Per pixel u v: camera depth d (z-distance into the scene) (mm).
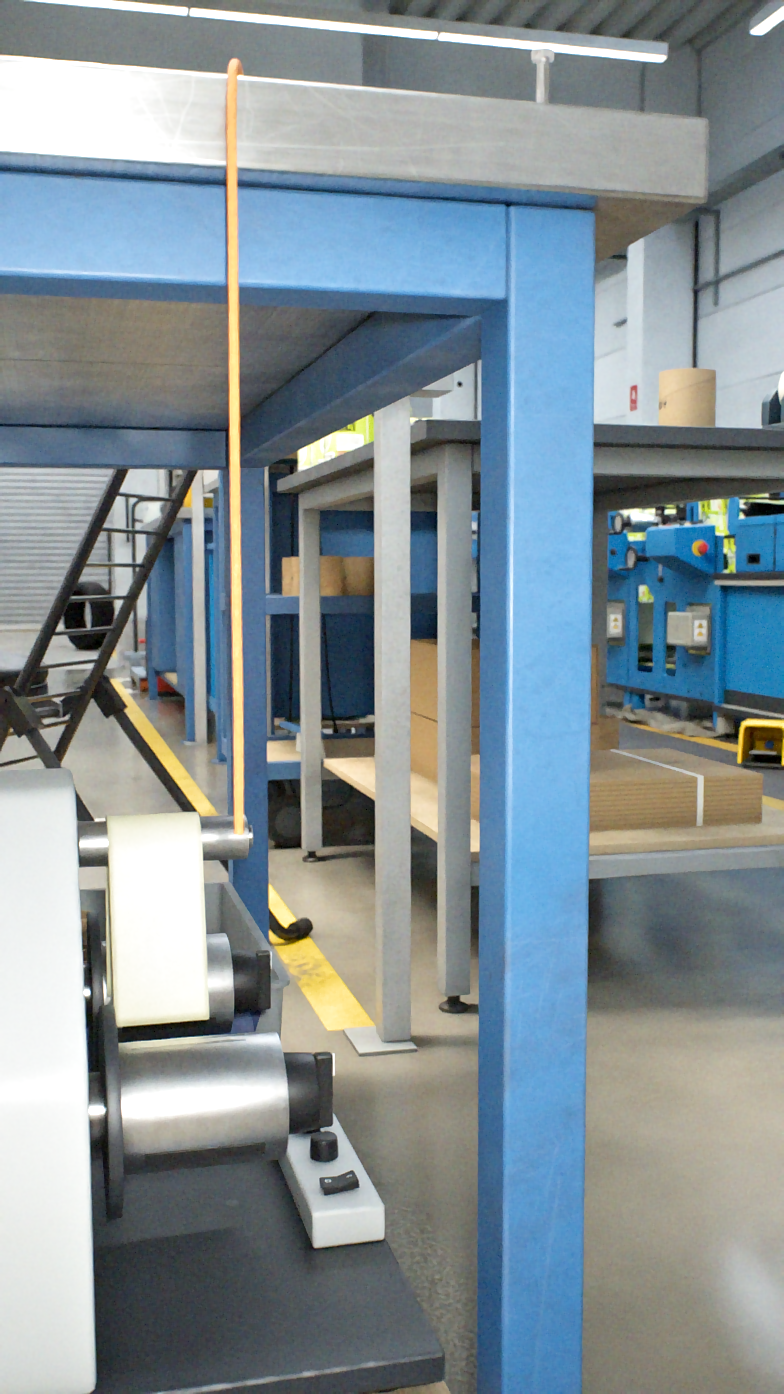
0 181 580
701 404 2075
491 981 691
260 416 1366
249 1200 927
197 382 1219
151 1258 847
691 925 2450
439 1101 1630
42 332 968
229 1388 714
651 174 628
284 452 1420
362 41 9576
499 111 608
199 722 5109
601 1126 1553
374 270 623
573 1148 688
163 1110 753
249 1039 793
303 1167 921
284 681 3775
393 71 10375
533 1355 693
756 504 5181
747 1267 1233
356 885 2778
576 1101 686
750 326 10260
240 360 1097
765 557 4830
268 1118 766
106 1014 769
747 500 5661
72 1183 694
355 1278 822
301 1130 795
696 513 5492
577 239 646
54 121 562
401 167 599
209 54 9326
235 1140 765
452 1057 1779
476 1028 1894
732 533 5194
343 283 620
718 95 10636
